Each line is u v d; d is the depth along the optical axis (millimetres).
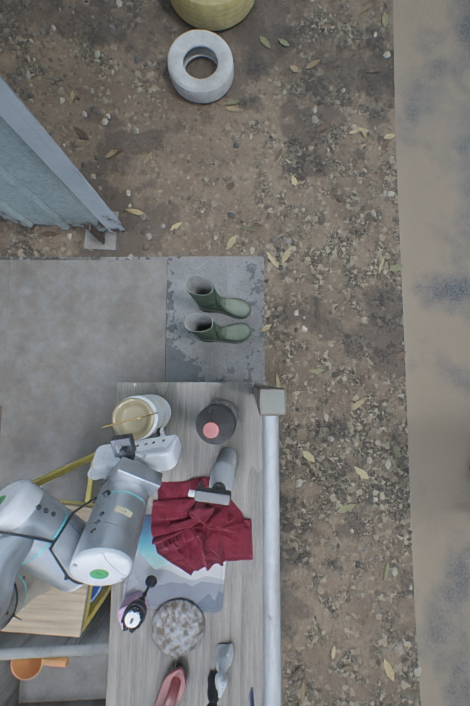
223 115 1799
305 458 1670
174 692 788
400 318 1733
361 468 1672
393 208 1777
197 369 1690
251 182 1773
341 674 1598
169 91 1803
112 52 1813
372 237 1763
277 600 349
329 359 1710
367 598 1626
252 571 875
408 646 1613
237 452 897
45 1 1826
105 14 1828
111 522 527
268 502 355
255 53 1829
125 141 1777
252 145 1789
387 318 1732
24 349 1677
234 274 1730
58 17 1821
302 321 1722
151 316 1701
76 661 1462
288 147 1792
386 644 1612
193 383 909
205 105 1801
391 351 1719
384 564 1639
